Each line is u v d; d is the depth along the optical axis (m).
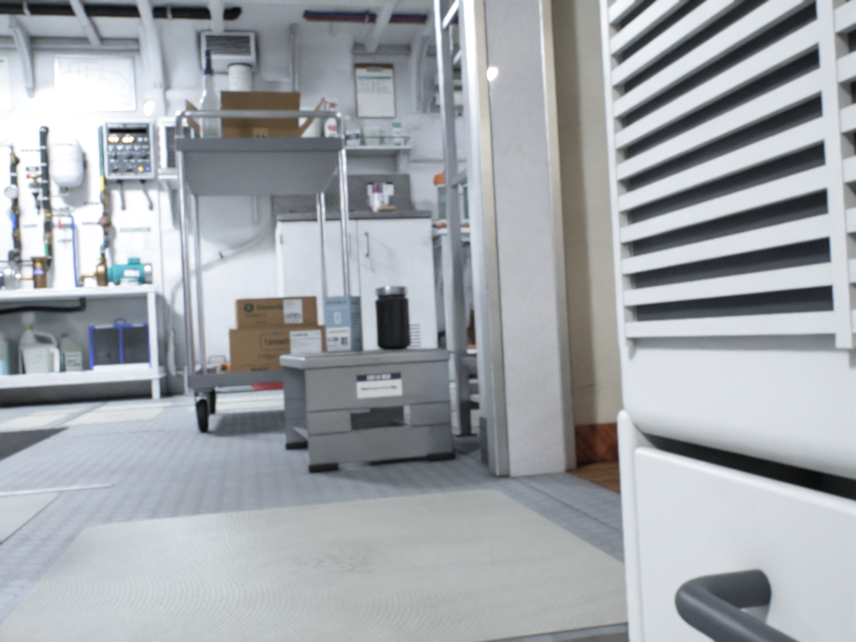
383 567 0.940
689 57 0.304
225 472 1.712
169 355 4.517
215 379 2.482
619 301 0.370
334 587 0.874
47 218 4.525
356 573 0.921
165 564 1.002
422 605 0.801
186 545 1.093
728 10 0.284
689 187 0.311
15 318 4.557
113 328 4.660
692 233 0.315
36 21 4.350
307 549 1.038
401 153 4.885
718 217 0.294
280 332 2.548
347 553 1.009
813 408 0.255
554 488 1.358
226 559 1.011
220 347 4.776
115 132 4.591
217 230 4.785
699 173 0.301
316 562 0.976
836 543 0.248
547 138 1.519
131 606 0.845
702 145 0.304
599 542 1.006
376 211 4.421
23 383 4.143
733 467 0.392
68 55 4.629
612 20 0.364
